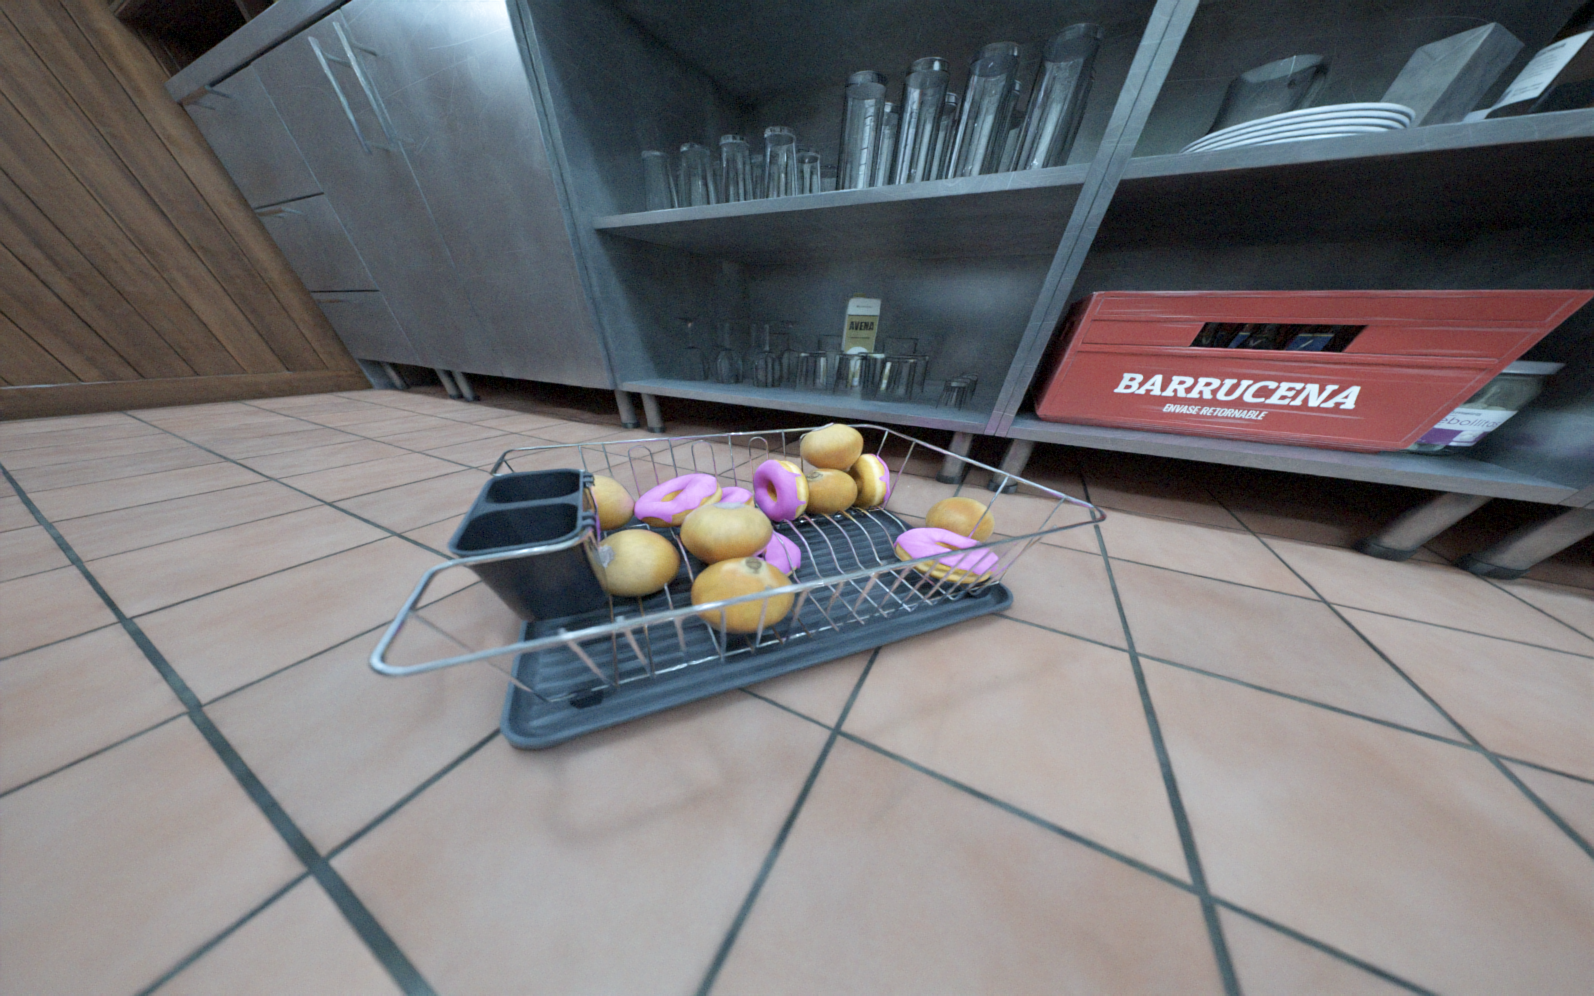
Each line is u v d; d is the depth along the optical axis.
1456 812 0.235
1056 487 0.709
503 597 0.267
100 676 0.296
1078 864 0.207
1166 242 0.691
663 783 0.238
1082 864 0.207
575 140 0.643
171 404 1.099
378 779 0.236
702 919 0.185
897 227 0.641
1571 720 0.295
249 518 0.526
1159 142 0.679
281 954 0.171
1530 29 0.504
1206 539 0.543
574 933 0.179
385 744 0.255
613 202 0.729
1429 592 0.442
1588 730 0.288
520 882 0.195
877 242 0.759
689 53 0.730
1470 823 0.230
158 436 0.846
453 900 0.188
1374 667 0.338
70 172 0.892
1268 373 0.481
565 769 0.244
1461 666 0.342
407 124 0.712
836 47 0.703
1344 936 0.185
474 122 0.653
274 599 0.380
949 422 0.620
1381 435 0.474
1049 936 0.182
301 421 0.991
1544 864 0.213
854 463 0.534
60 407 0.972
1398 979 0.174
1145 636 0.365
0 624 0.341
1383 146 0.341
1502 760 0.265
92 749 0.248
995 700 0.298
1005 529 0.554
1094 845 0.216
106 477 0.637
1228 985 0.171
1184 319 0.482
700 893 0.193
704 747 0.259
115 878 0.192
